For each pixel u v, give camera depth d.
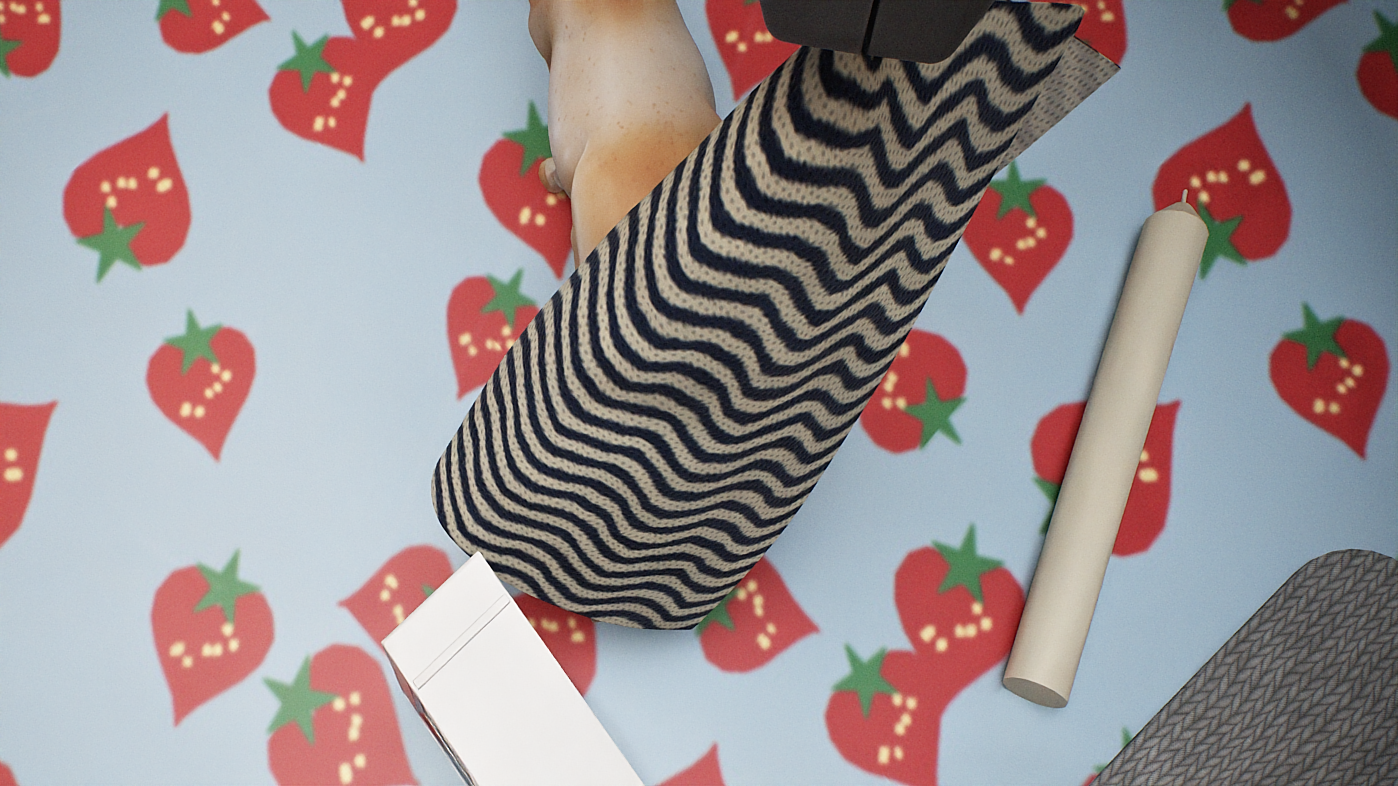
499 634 0.378
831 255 0.289
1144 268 0.468
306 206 0.491
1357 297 0.484
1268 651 0.455
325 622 0.459
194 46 0.504
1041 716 0.453
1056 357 0.479
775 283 0.292
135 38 0.505
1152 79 0.502
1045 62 0.302
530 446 0.358
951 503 0.468
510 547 0.389
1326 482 0.470
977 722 0.452
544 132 0.498
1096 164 0.495
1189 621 0.460
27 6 0.507
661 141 0.356
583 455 0.349
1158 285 0.463
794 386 0.330
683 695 0.454
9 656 0.456
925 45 0.221
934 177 0.301
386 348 0.480
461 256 0.487
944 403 0.476
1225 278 0.486
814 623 0.459
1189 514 0.468
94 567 0.463
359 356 0.479
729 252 0.286
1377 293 0.484
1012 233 0.489
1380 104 0.499
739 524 0.380
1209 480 0.470
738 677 0.455
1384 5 0.507
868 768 0.449
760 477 0.362
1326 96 0.500
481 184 0.493
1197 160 0.495
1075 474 0.454
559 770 0.370
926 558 0.464
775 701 0.454
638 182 0.355
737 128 0.277
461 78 0.502
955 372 0.478
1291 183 0.493
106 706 0.453
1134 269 0.472
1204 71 0.502
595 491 0.360
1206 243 0.488
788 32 0.225
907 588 0.462
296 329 0.481
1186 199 0.492
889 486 0.470
